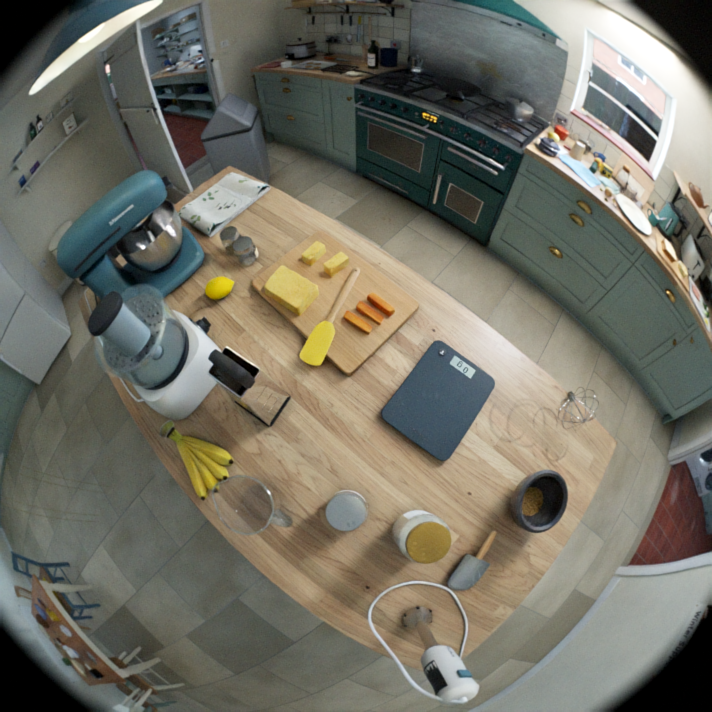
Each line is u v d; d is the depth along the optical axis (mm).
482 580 538
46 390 1658
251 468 657
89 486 1406
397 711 779
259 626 1146
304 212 942
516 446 660
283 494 635
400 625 503
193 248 856
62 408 1607
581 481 609
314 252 811
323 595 541
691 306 833
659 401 1463
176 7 665
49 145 942
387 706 823
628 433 1476
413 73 1489
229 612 1172
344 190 2252
